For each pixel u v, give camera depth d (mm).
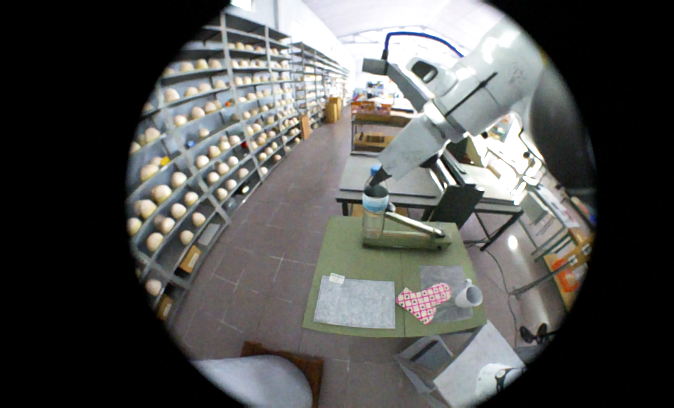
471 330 511
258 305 1048
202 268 1172
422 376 391
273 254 1474
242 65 1333
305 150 3497
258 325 914
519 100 87
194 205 1123
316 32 3819
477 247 1600
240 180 1914
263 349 702
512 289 1123
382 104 5010
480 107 109
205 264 1218
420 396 555
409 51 10608
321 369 705
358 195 1112
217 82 1096
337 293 522
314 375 629
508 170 3521
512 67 68
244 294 1094
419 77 135
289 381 456
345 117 6464
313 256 1508
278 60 2379
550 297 895
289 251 1525
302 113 4112
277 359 620
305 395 450
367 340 936
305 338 909
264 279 1250
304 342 883
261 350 693
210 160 1319
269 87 2635
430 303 487
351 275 586
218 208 1485
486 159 3909
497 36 60
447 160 1119
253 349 684
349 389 628
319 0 2406
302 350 830
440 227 755
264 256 1441
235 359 399
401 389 619
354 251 673
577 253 512
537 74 57
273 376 412
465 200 970
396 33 137
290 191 2297
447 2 2520
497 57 72
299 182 2485
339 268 607
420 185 1244
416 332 413
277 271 1336
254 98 1806
